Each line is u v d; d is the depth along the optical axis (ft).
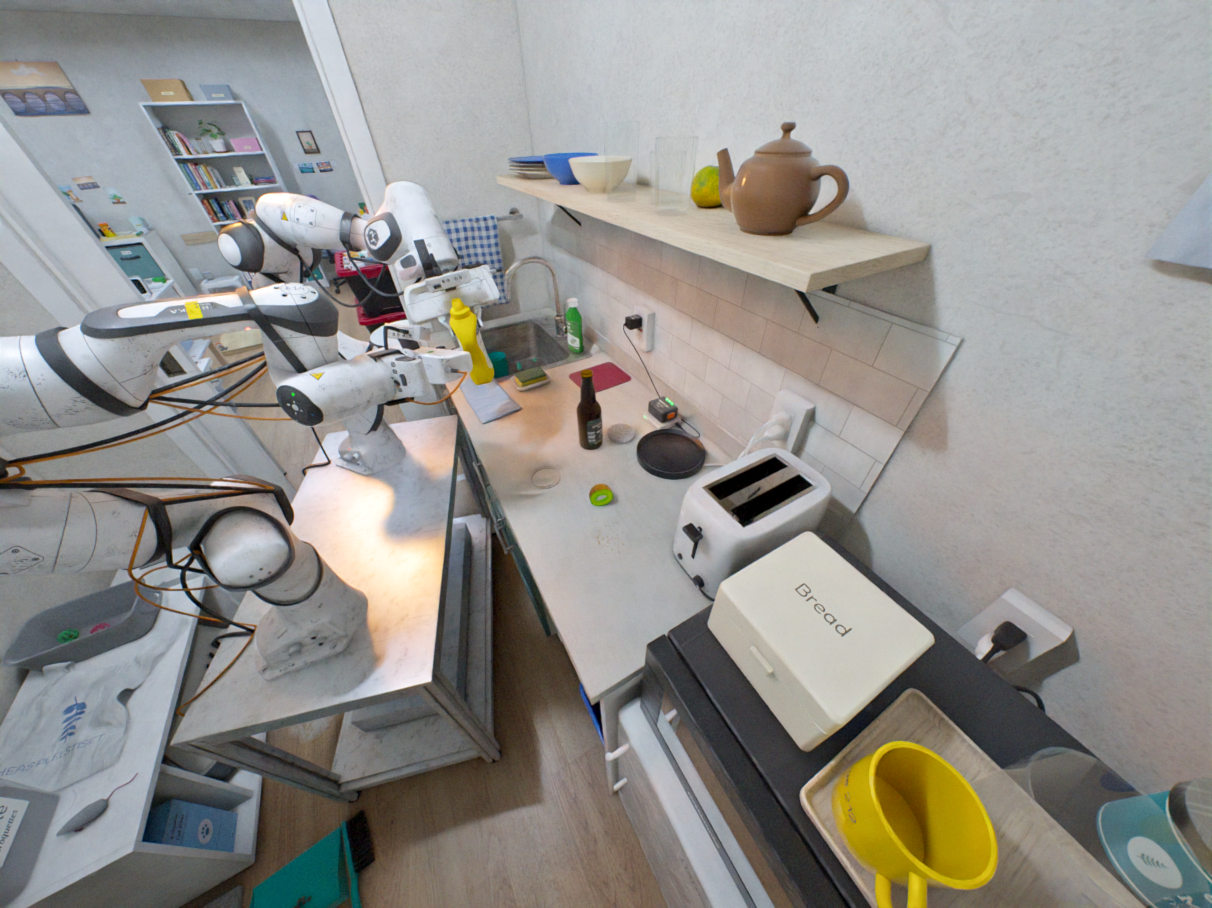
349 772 3.701
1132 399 1.354
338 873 3.419
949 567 2.098
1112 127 1.208
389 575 3.210
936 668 1.478
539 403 4.060
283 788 3.994
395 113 4.084
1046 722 1.339
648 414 3.750
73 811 2.787
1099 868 1.044
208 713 2.476
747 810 1.198
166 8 10.742
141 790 2.872
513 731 4.335
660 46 2.628
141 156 12.641
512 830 3.728
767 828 1.162
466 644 4.569
